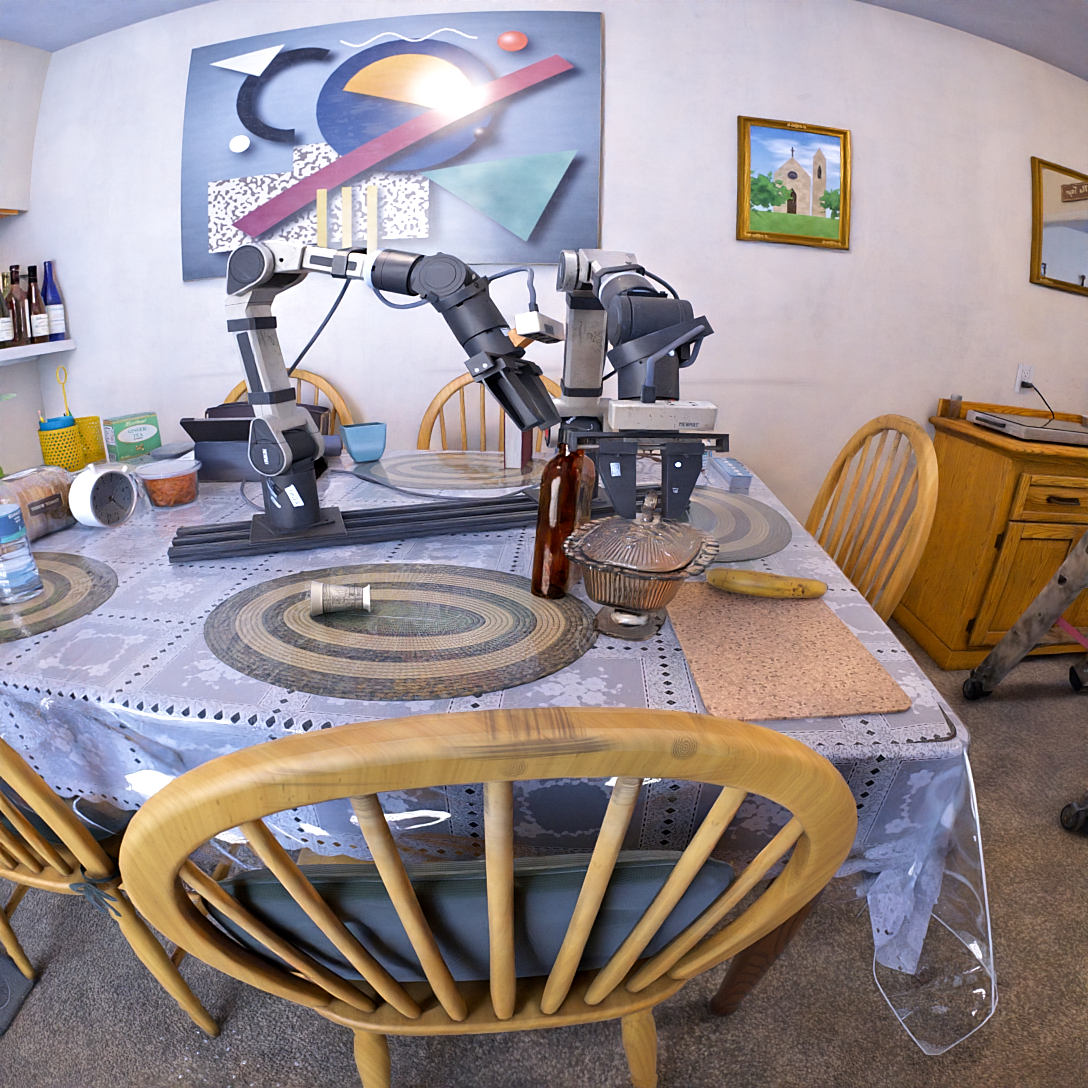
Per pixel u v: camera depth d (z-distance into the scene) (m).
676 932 0.447
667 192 1.644
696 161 1.599
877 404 1.899
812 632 0.654
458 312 0.676
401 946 0.395
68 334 1.817
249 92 1.465
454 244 1.693
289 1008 0.795
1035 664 1.818
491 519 0.945
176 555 0.810
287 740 0.234
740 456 1.987
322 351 1.862
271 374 0.799
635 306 0.579
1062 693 1.641
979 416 1.694
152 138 1.539
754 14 1.362
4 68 1.137
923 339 1.799
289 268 0.714
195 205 1.621
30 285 1.733
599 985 0.461
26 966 0.697
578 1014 0.489
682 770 0.251
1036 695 1.646
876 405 1.900
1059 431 1.507
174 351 1.854
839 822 0.317
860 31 1.354
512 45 1.420
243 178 1.591
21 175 1.505
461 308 0.674
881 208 1.627
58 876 0.582
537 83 1.476
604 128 1.563
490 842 0.277
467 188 1.620
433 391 1.915
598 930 0.410
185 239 1.668
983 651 1.781
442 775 0.232
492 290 1.782
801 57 1.422
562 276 0.786
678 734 0.243
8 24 0.922
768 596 0.718
